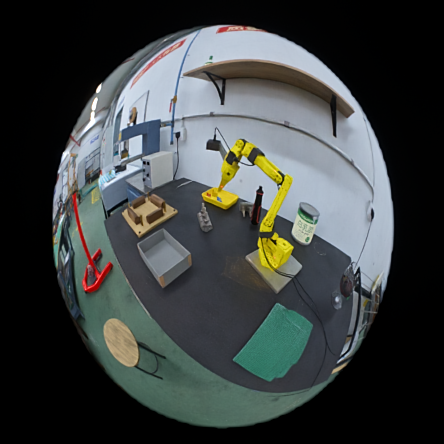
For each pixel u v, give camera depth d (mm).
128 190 1100
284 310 329
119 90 1165
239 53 371
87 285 851
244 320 325
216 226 621
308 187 591
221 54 425
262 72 357
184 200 776
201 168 945
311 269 458
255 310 348
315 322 287
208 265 461
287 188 354
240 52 360
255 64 284
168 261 451
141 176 1169
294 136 532
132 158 888
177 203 747
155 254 465
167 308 327
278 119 539
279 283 402
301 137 511
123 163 821
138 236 518
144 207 675
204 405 347
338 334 198
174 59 553
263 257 464
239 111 634
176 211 665
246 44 260
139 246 436
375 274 245
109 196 1049
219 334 292
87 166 4202
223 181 440
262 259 455
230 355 248
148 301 328
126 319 867
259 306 357
